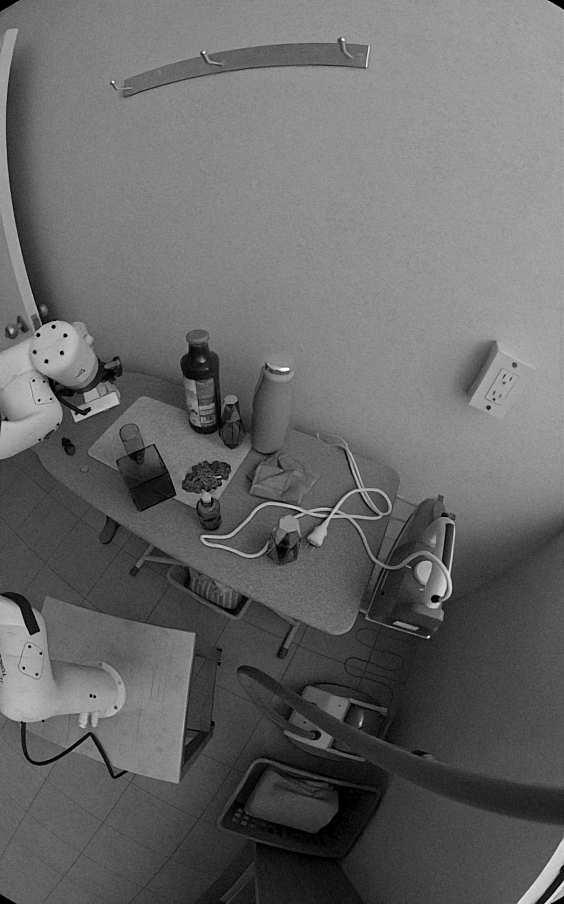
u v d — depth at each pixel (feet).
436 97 0.678
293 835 1.737
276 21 0.493
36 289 2.784
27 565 3.921
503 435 1.816
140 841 1.536
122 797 2.012
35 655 0.887
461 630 2.977
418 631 1.426
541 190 0.785
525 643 1.830
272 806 1.956
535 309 1.216
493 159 0.803
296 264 1.666
